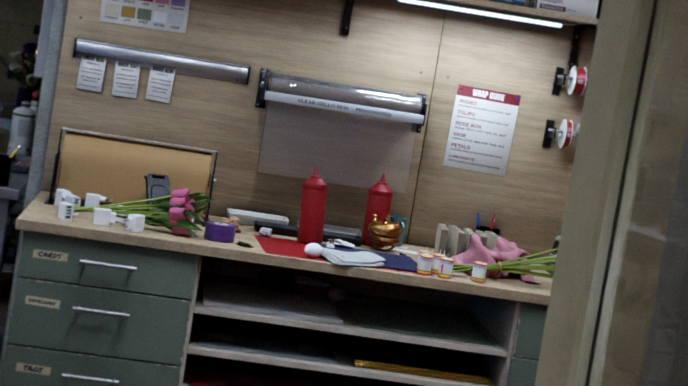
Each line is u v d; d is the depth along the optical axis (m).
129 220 4.493
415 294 5.298
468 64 5.245
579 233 2.137
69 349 4.499
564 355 2.130
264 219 5.088
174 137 5.176
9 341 4.481
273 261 4.509
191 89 5.164
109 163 4.877
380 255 4.847
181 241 4.482
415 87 5.236
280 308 4.659
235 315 4.559
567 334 2.130
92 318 4.496
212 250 4.489
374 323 4.701
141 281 4.499
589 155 2.140
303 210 4.868
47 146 5.176
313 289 5.052
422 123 5.109
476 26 5.234
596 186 2.102
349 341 4.911
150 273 4.499
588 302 2.086
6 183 5.267
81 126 5.143
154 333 4.518
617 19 2.113
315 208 4.857
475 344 4.675
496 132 5.276
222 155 5.197
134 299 4.502
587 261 2.097
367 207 5.073
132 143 4.930
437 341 4.626
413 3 5.039
